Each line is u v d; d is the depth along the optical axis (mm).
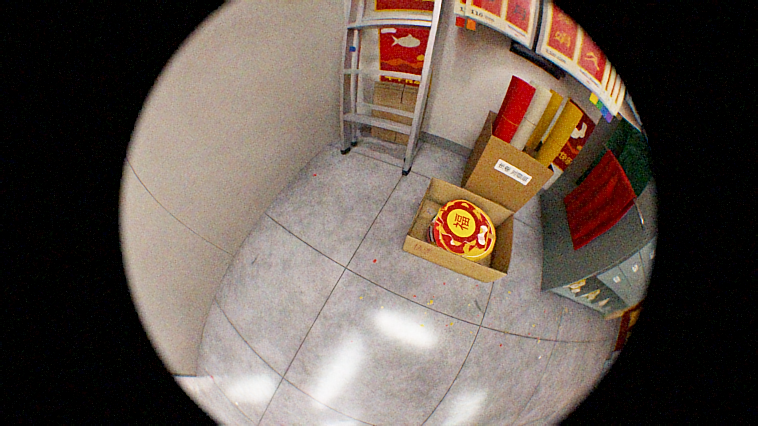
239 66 250
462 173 904
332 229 710
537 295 539
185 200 286
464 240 564
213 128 309
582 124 331
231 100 319
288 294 555
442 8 237
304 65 514
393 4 328
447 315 537
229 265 579
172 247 235
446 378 398
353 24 364
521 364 369
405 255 660
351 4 279
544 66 279
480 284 594
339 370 416
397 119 908
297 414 249
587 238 318
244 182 563
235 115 374
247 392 237
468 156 961
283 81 482
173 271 229
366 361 445
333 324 513
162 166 140
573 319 410
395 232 710
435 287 595
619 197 142
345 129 832
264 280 571
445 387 375
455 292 582
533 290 555
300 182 846
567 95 299
